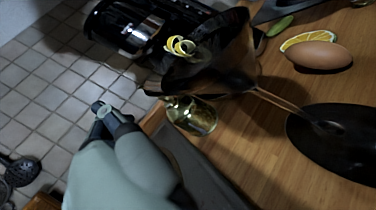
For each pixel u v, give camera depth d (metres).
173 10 0.267
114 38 0.247
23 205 0.312
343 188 0.093
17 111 0.362
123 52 0.271
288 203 0.106
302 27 0.226
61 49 0.415
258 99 0.191
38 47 0.412
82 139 0.355
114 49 0.277
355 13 0.175
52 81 0.389
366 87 0.120
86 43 0.426
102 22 0.239
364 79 0.125
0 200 0.312
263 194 0.120
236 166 0.152
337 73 0.143
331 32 0.178
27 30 0.424
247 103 0.200
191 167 0.190
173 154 0.234
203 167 0.175
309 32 0.204
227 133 0.189
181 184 0.053
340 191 0.093
